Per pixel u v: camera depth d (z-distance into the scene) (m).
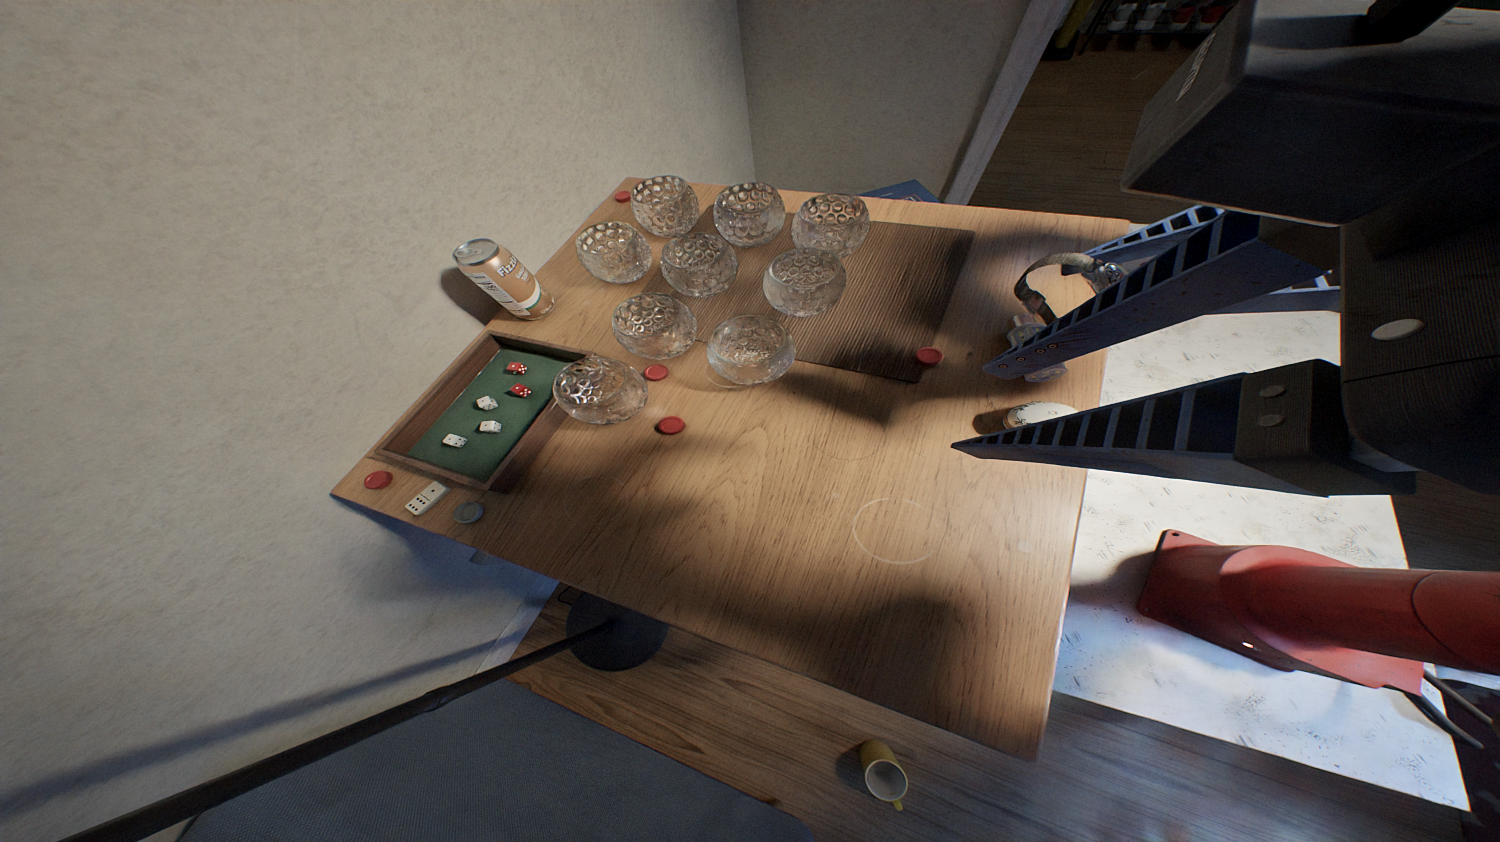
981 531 0.369
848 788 0.829
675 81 0.760
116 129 0.286
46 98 0.261
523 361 0.527
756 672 0.942
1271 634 0.331
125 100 0.285
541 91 0.543
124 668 0.400
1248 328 0.536
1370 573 0.286
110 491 0.348
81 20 0.261
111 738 0.412
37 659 0.348
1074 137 1.683
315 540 0.511
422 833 0.490
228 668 0.481
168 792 0.476
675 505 0.416
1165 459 0.114
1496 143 0.061
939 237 0.541
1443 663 0.254
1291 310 0.209
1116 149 1.618
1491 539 0.891
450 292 0.540
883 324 0.486
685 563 0.388
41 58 0.255
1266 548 0.359
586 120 0.622
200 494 0.399
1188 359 0.526
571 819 0.576
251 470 0.427
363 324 0.466
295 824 0.463
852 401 0.446
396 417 0.542
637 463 0.443
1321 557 0.351
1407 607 0.256
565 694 0.968
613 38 0.608
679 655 0.977
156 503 0.375
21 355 0.288
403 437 0.470
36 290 0.283
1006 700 0.311
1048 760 0.812
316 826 0.465
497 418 0.490
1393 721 0.350
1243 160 0.073
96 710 0.394
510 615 0.970
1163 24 1.839
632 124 0.708
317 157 0.380
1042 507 0.372
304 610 0.533
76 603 0.356
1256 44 0.067
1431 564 0.884
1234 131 0.069
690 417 0.462
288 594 0.508
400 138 0.430
